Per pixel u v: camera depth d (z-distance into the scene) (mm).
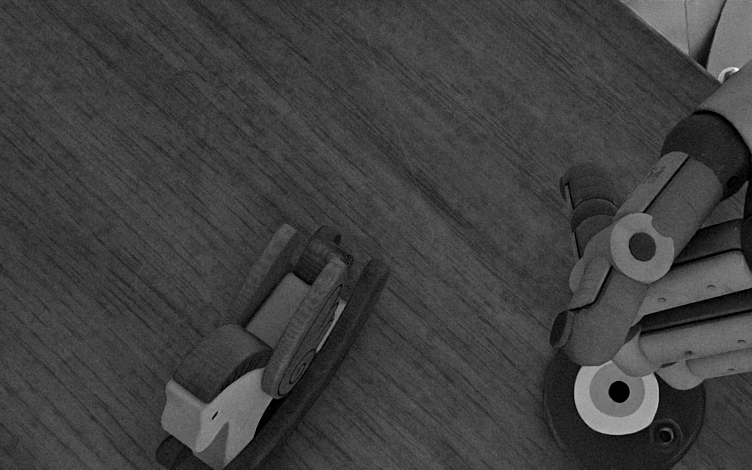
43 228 567
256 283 478
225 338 460
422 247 559
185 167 571
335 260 477
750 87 395
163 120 577
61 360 552
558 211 561
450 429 540
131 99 580
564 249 557
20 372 552
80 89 582
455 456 537
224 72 582
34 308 558
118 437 544
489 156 568
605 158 566
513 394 543
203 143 574
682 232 381
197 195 568
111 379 550
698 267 389
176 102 579
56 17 591
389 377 546
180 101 579
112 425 545
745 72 401
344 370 547
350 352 549
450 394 543
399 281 556
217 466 515
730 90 397
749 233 383
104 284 560
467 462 536
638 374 427
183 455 516
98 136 576
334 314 501
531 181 565
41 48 587
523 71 577
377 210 564
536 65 578
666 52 577
